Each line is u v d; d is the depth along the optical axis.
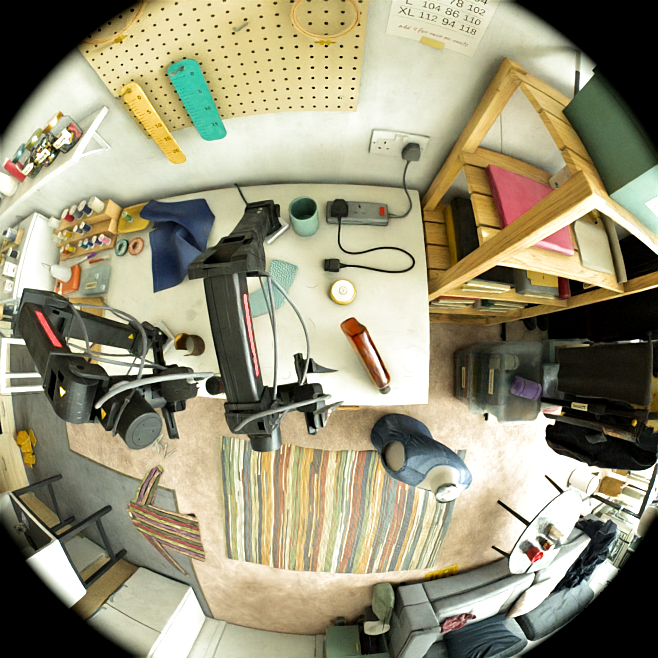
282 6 0.161
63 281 0.661
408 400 0.657
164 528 1.287
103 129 0.346
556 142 0.188
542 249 0.439
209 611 1.191
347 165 0.648
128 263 0.698
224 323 0.327
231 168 0.644
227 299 0.319
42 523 0.610
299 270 0.690
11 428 1.252
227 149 0.559
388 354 0.668
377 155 0.596
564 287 0.687
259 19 0.184
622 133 0.092
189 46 0.207
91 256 0.696
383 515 1.317
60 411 0.185
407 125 0.471
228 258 0.358
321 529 1.310
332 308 0.680
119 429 0.233
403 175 0.637
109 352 0.671
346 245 0.696
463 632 0.717
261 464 1.354
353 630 1.043
